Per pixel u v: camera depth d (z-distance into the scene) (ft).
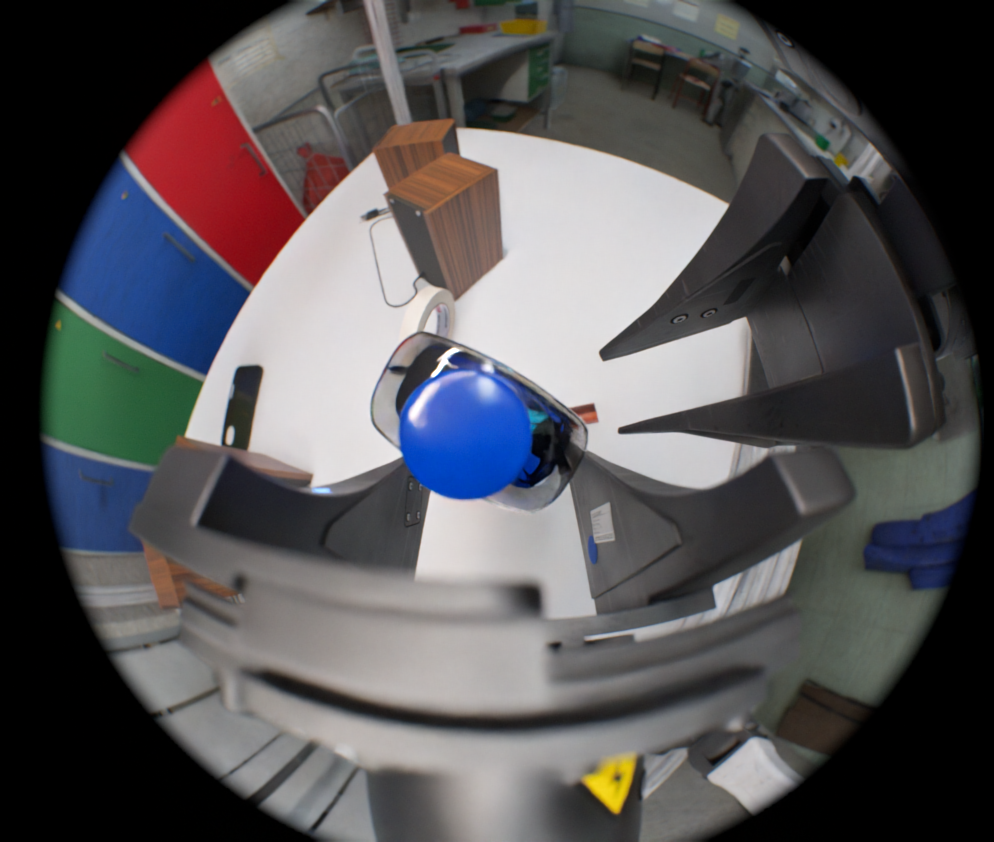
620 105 6.463
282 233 2.224
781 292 0.269
